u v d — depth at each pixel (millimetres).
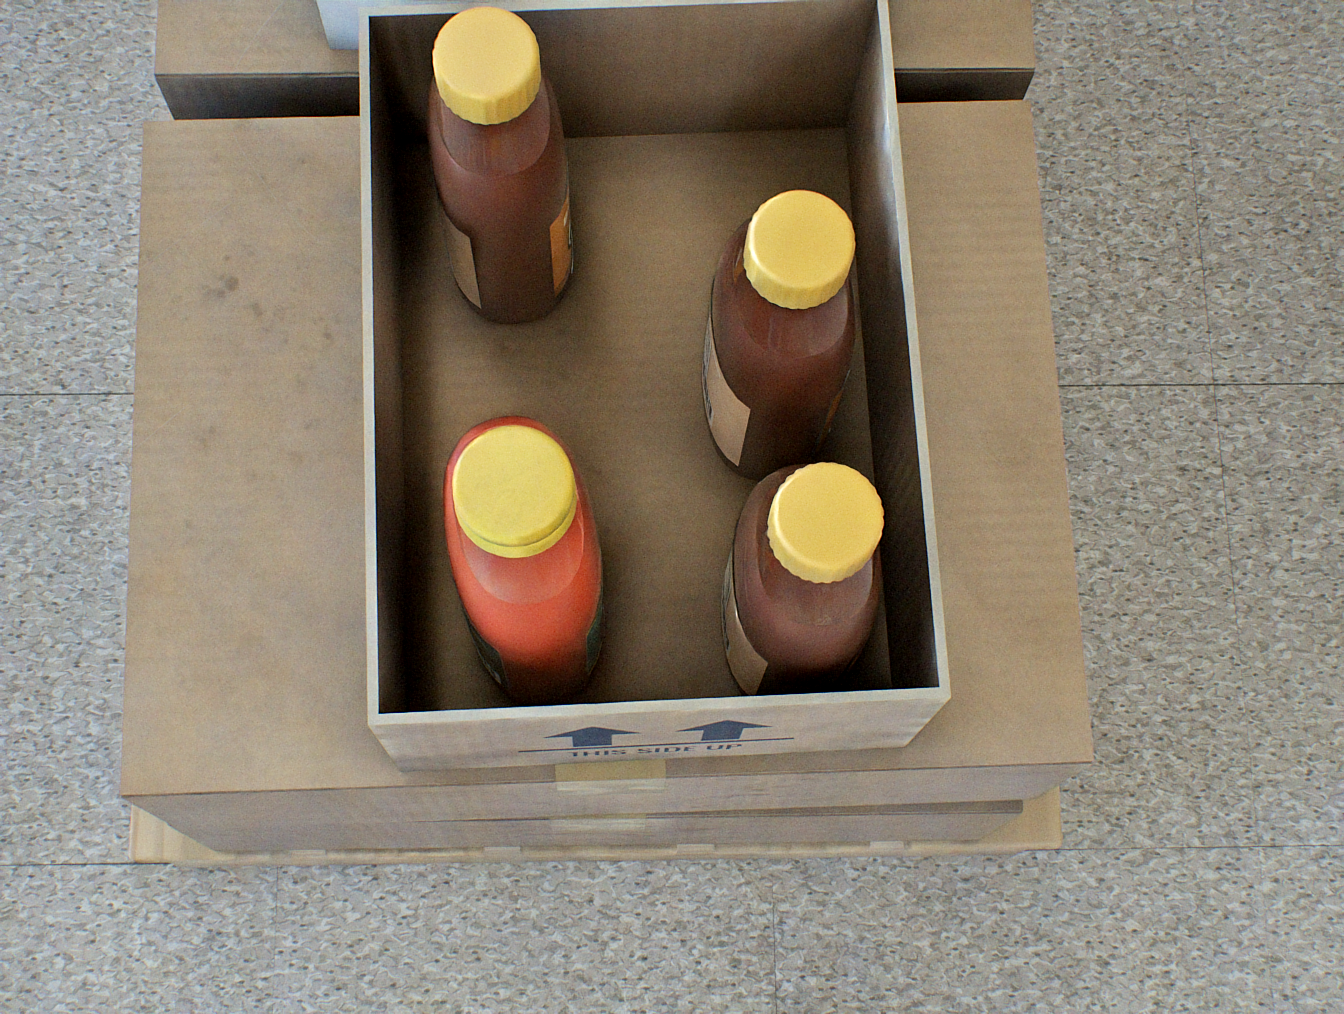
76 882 1278
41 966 1264
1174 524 1360
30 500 1345
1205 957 1283
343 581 929
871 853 1269
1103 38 1458
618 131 983
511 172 817
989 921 1286
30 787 1294
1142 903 1291
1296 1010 1275
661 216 977
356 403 952
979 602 934
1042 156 1432
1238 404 1385
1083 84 1448
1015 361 966
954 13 1016
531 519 721
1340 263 1415
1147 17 1464
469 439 776
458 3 957
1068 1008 1272
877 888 1290
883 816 1045
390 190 933
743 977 1273
